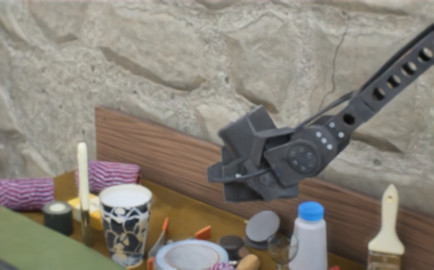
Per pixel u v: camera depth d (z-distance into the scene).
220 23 1.520
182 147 1.634
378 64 1.327
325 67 1.394
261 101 1.503
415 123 1.310
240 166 1.300
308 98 1.433
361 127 1.378
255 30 1.471
